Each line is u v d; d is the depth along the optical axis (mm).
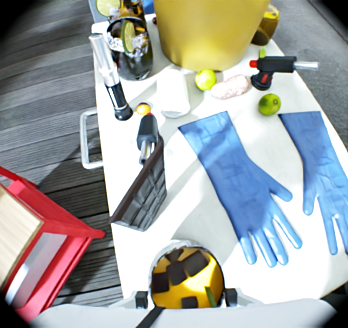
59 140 942
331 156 340
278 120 376
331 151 343
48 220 408
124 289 259
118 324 108
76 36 1275
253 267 273
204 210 304
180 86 331
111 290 697
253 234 286
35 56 1198
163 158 169
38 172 873
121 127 360
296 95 405
